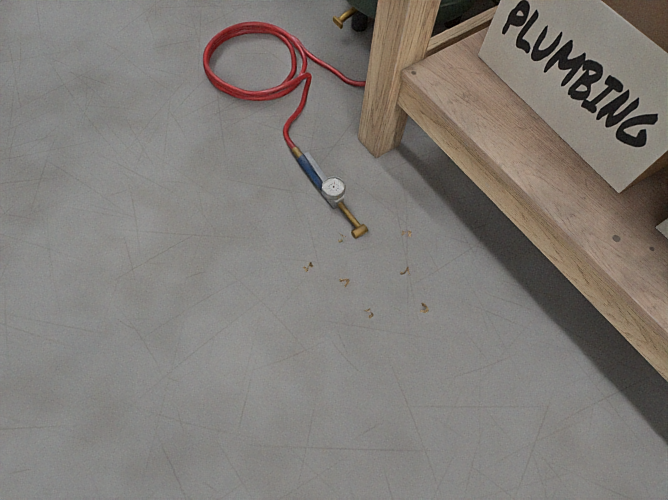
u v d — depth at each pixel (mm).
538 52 713
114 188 984
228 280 901
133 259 916
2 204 962
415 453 779
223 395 811
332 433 789
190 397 809
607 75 635
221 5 1229
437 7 732
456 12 1078
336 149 1039
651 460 782
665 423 808
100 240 932
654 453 787
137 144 1033
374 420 799
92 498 741
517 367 843
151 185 989
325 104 1093
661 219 693
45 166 1003
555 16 660
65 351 837
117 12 1209
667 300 639
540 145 746
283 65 1143
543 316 885
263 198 981
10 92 1088
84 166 1005
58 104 1076
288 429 790
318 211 971
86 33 1175
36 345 841
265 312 876
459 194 996
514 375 837
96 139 1036
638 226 687
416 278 912
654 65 577
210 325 863
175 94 1096
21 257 912
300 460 770
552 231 715
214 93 1100
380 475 764
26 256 914
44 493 742
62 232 937
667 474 774
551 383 832
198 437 782
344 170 1015
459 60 822
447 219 969
